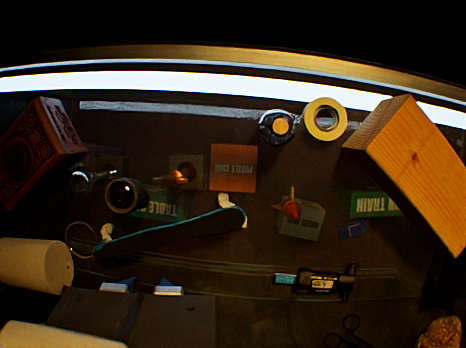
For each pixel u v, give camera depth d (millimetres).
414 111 301
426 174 308
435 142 303
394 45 1193
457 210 310
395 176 310
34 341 88
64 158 353
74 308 198
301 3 1280
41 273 338
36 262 342
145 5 1299
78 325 181
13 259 344
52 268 359
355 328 400
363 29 1282
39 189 384
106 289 235
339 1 1273
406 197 314
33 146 344
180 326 194
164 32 1310
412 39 1018
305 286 396
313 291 397
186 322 199
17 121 340
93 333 176
